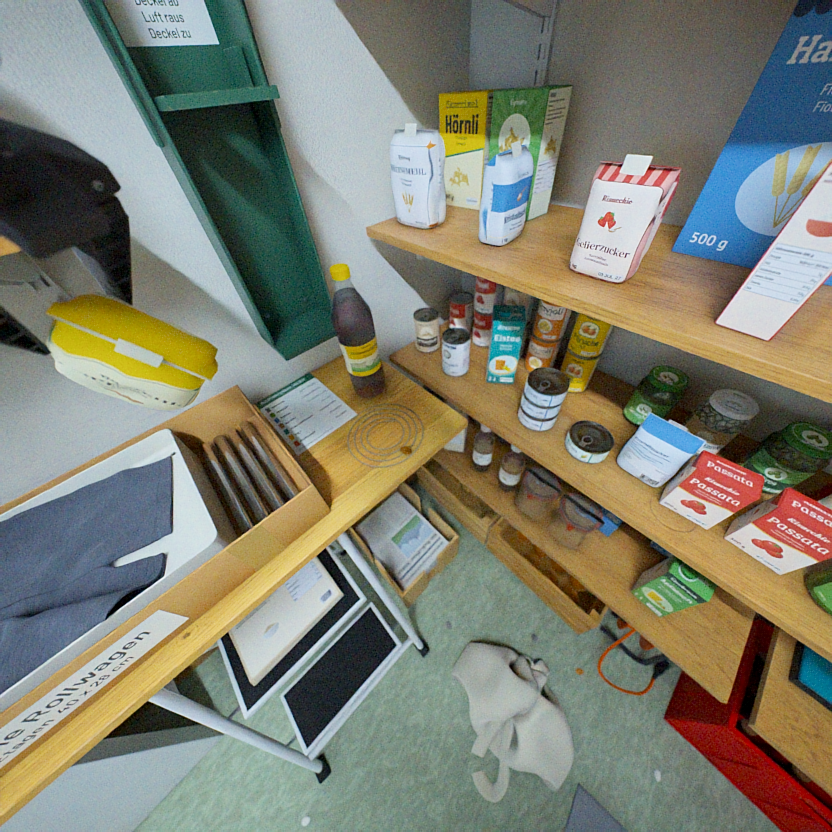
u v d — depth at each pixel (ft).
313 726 2.602
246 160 1.612
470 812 2.703
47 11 1.068
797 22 1.024
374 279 2.562
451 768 2.881
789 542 1.448
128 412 1.836
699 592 1.984
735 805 2.632
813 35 1.015
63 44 1.119
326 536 1.628
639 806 2.663
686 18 1.438
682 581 2.033
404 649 3.231
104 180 0.651
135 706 1.246
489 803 2.729
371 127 1.962
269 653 2.284
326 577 2.609
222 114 1.468
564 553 2.757
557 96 1.634
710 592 1.980
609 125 1.828
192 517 1.572
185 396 0.926
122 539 1.500
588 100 1.837
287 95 1.609
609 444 2.018
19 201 0.444
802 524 1.371
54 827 2.000
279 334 2.086
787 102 1.114
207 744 2.949
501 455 3.497
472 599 3.789
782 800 2.331
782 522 1.430
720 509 1.603
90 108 1.224
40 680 1.101
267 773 2.938
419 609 3.756
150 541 1.484
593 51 1.714
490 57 2.080
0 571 1.421
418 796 2.782
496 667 3.019
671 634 2.324
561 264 1.565
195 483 1.563
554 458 2.114
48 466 1.704
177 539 1.499
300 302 2.203
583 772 2.811
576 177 2.087
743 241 1.374
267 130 1.526
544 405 2.073
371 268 2.489
